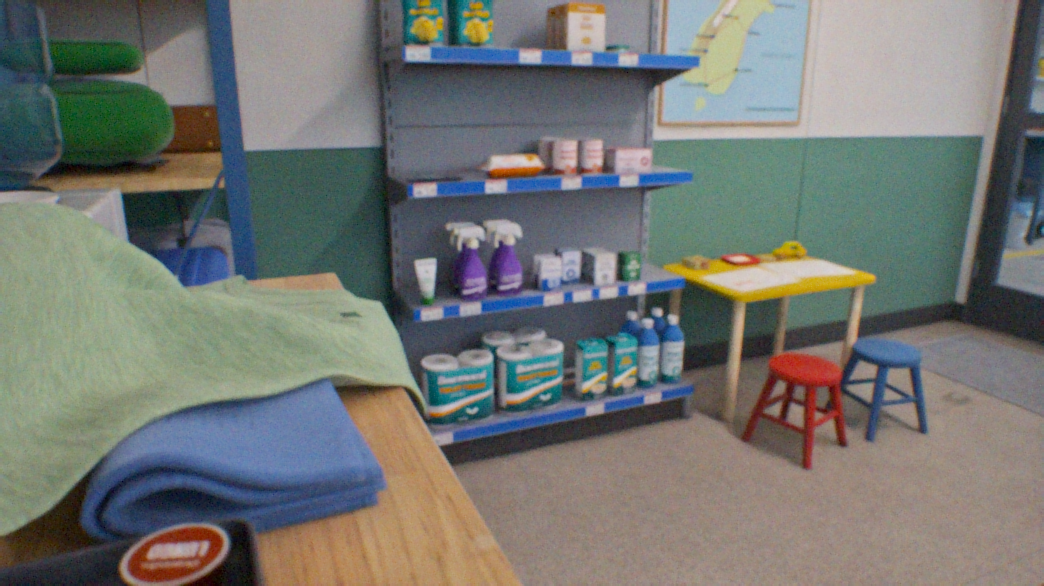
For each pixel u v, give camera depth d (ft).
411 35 5.866
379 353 1.602
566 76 7.279
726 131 8.512
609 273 7.286
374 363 1.564
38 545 0.948
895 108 9.585
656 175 7.083
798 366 7.020
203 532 0.820
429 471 1.160
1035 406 8.056
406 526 1.009
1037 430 7.506
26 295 1.209
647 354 7.417
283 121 6.441
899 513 6.008
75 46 3.301
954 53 9.783
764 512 6.047
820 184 9.381
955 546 5.541
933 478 6.565
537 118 7.274
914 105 9.723
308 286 2.290
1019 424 7.653
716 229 8.855
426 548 0.960
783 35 8.435
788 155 9.015
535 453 7.069
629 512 6.057
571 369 8.048
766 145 8.823
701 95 8.185
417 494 1.092
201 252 4.991
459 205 7.184
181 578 0.739
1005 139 10.230
